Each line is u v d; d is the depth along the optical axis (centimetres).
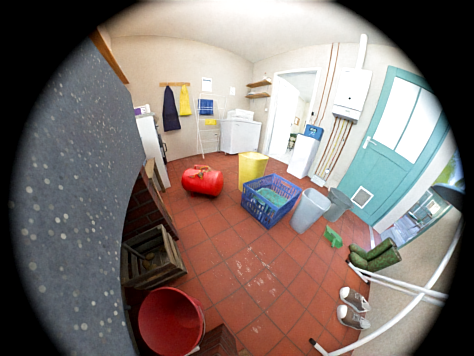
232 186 123.2
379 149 48.3
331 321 28.2
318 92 82.9
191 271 53.9
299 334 27.5
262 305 42.2
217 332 25.2
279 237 76.1
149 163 67.9
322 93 79.5
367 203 83.7
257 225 83.8
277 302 42.9
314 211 58.5
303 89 184.8
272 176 105.6
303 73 78.4
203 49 62.9
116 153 10.3
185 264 56.5
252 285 50.8
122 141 12.6
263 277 54.4
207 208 94.1
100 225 5.3
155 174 89.0
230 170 157.2
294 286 49.0
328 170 136.2
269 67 103.8
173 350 13.4
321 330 26.1
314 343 20.7
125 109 12.6
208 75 109.0
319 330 26.4
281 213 77.1
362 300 25.6
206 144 222.2
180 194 107.1
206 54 73.0
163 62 55.3
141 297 35.1
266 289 48.9
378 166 57.1
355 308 27.6
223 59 91.4
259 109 189.5
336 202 76.4
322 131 109.1
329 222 89.9
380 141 43.8
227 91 152.1
